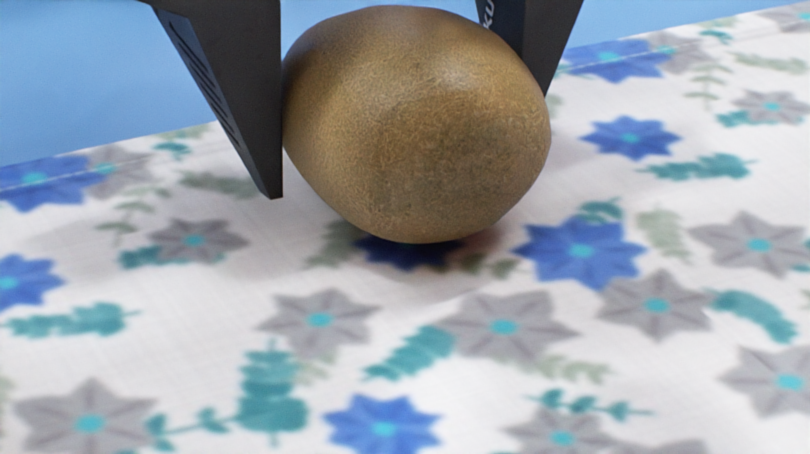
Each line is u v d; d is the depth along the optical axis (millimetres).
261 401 325
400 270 361
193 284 355
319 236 370
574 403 328
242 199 381
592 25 456
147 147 398
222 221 374
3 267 357
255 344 339
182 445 314
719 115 418
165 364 333
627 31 454
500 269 363
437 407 326
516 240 372
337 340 341
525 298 355
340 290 355
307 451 314
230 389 328
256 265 361
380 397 327
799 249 372
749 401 330
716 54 444
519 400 328
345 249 367
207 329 343
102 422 319
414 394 329
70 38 441
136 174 388
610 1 468
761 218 382
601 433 321
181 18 352
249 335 342
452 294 355
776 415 326
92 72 427
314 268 361
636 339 345
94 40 441
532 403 327
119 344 338
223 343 339
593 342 343
